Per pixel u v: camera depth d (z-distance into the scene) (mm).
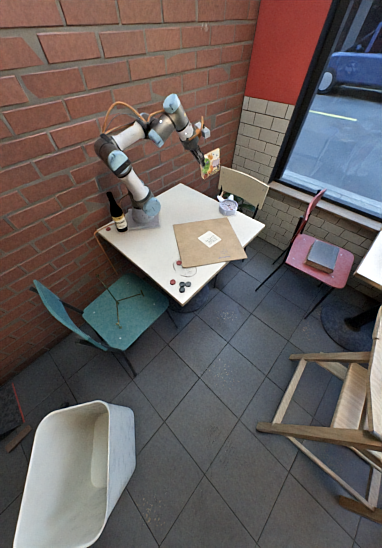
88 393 1219
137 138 754
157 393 1215
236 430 1103
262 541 869
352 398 728
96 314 1058
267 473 998
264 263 1841
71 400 1198
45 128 702
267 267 1812
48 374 1287
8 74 575
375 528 888
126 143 740
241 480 984
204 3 845
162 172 1212
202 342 1402
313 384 1235
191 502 941
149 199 848
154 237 1013
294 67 1095
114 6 652
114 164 661
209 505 935
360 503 836
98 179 947
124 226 1014
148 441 1081
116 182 1024
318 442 1068
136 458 1037
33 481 669
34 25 557
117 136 721
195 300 1589
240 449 1054
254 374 1273
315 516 911
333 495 950
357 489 961
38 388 1239
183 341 1408
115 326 1015
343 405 715
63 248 1017
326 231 1522
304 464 1016
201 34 909
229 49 1062
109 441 709
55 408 1174
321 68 1084
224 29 977
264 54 1150
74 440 918
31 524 631
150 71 842
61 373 1290
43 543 619
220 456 1038
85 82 710
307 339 1407
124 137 726
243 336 1425
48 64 621
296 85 1134
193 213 1133
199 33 900
